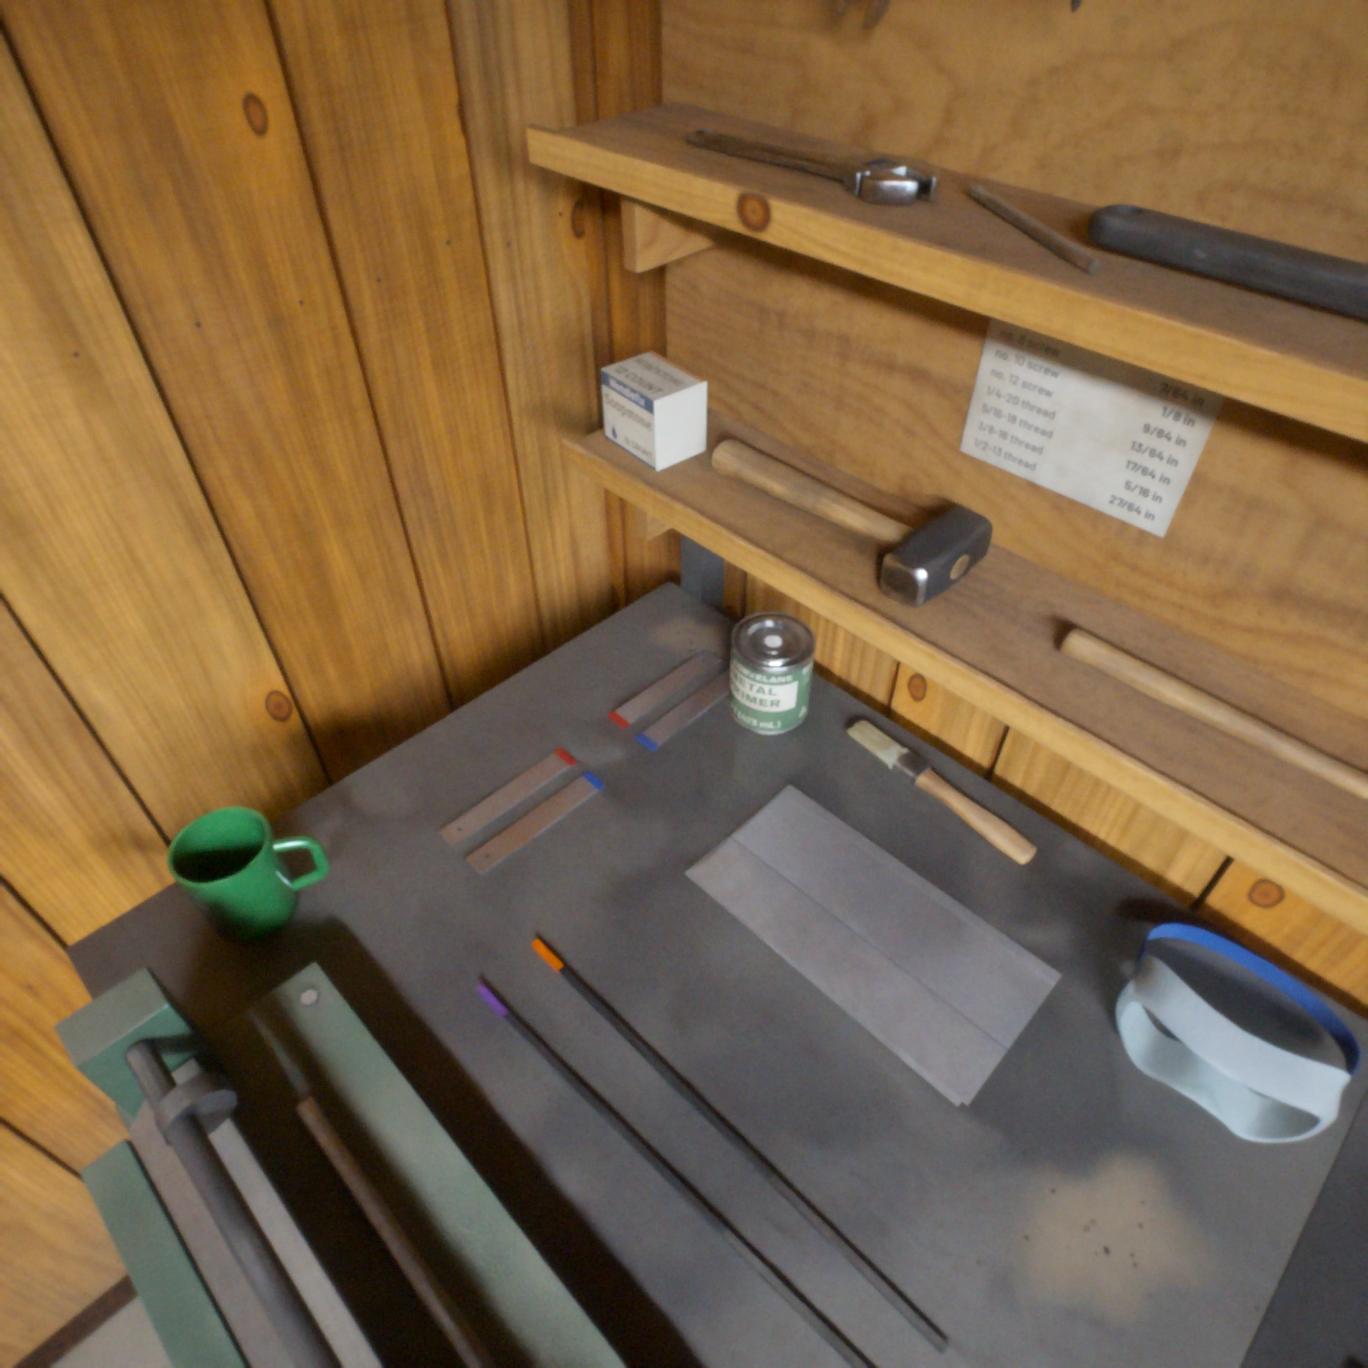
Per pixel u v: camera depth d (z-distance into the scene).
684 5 0.713
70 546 0.815
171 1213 0.585
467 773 0.939
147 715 0.951
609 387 0.830
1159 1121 0.694
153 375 0.805
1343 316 0.450
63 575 0.823
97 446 0.790
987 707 0.636
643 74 0.872
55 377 0.742
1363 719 0.614
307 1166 0.624
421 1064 0.725
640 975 0.779
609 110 0.925
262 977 0.777
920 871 0.855
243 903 0.760
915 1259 0.629
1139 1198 0.655
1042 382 0.656
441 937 0.805
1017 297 0.474
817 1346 0.593
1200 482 0.613
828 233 0.536
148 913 0.822
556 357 1.100
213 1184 0.526
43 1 0.626
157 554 0.874
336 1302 0.526
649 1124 0.692
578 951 0.795
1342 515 0.561
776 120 0.705
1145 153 0.540
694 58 0.730
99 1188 0.614
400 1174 0.621
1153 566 0.667
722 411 0.914
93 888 1.009
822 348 0.784
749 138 0.647
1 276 0.685
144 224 0.733
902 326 0.717
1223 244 0.458
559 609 1.338
